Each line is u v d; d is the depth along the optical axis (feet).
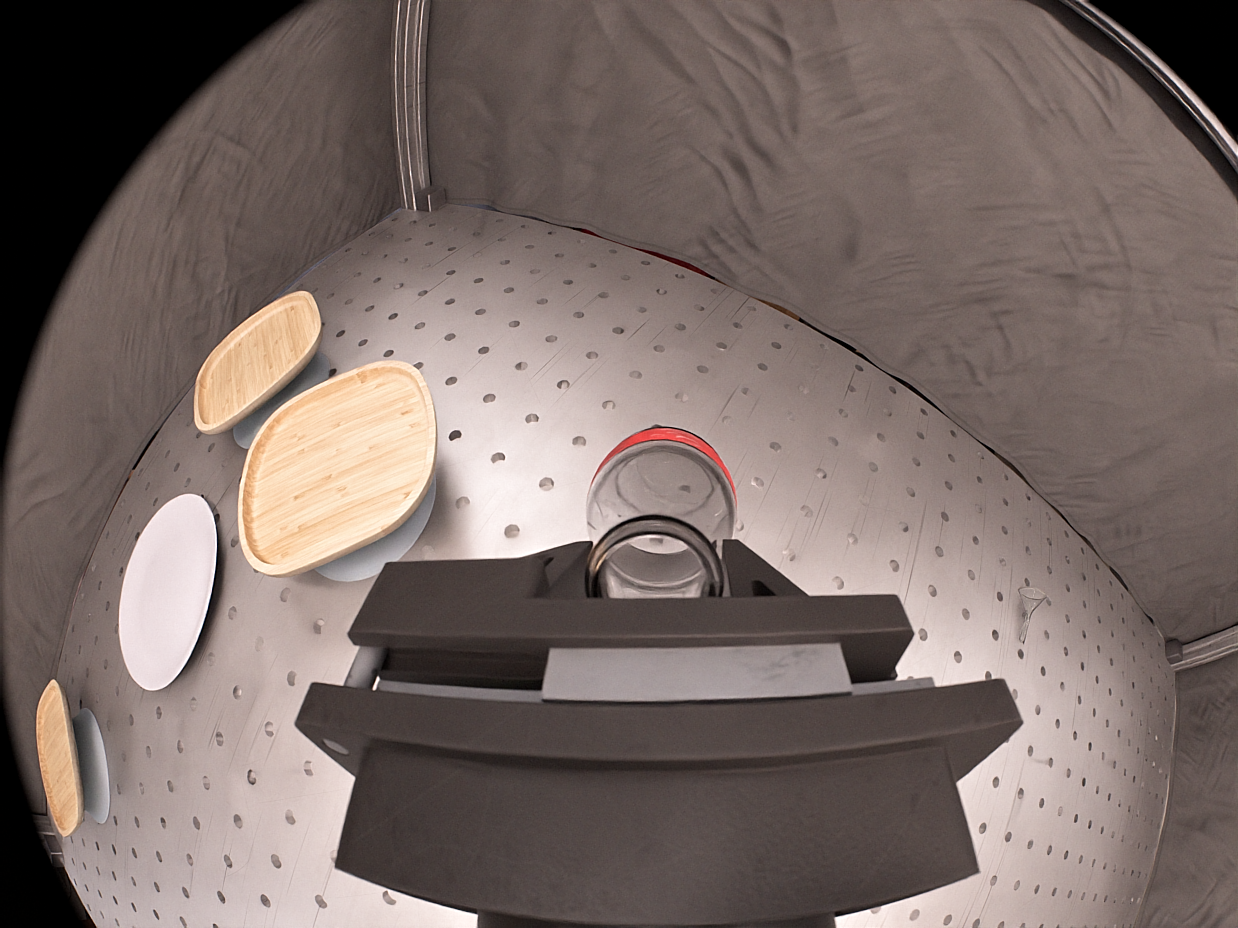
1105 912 1.084
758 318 1.585
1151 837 1.297
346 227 1.236
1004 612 1.398
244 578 0.831
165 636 0.655
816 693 0.180
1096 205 0.593
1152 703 1.576
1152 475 1.217
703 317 1.511
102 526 0.584
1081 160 0.489
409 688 0.192
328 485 0.795
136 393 0.584
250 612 0.813
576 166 1.278
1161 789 1.421
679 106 0.944
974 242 0.994
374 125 0.865
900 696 0.169
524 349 1.281
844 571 1.271
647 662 0.190
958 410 1.627
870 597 0.209
